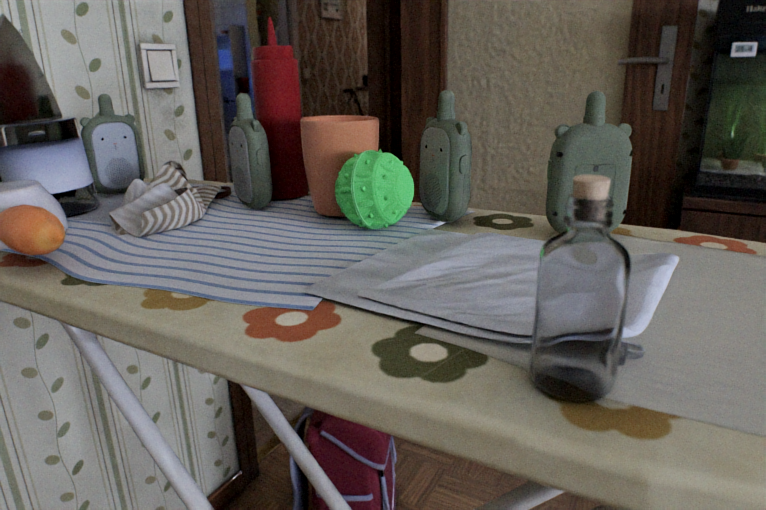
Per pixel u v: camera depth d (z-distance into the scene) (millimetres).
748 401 245
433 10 1696
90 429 1005
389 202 493
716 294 363
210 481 1311
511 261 423
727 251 449
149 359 1103
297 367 288
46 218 423
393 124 1922
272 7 5749
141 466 1121
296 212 605
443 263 423
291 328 328
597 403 248
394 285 381
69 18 867
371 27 1859
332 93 4692
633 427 230
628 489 211
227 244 495
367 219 502
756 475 200
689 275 398
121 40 952
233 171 628
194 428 1241
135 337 351
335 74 4691
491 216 575
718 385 258
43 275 426
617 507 217
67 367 949
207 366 322
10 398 868
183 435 1213
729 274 398
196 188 678
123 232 532
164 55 1022
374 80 1910
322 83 4548
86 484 1012
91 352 599
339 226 546
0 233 440
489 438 237
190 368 1205
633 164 1558
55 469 953
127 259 458
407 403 256
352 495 1065
